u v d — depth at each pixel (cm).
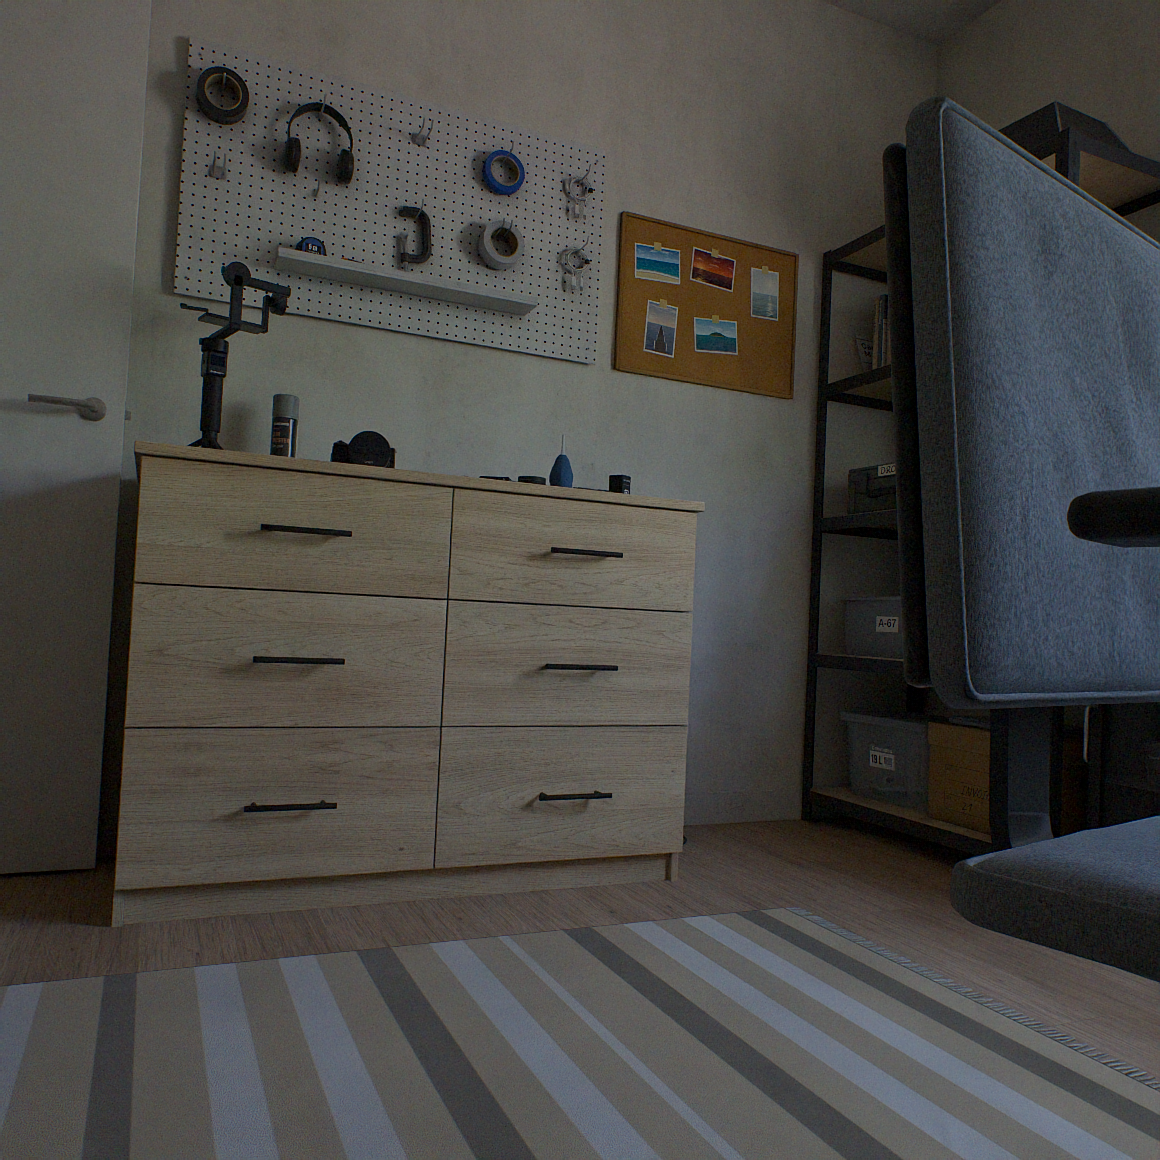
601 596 211.1
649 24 281.5
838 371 309.0
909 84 323.1
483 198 256.8
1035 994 160.3
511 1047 130.1
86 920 174.9
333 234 240.1
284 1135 105.9
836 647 307.3
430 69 253.6
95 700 205.9
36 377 202.1
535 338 262.6
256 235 232.4
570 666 203.0
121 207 209.2
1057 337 73.7
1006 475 64.9
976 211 66.6
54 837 202.4
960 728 250.2
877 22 317.6
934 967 171.0
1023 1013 151.9
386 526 191.4
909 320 68.2
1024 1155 108.9
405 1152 103.7
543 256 263.9
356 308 242.3
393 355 248.5
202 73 222.8
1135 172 240.3
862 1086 123.6
